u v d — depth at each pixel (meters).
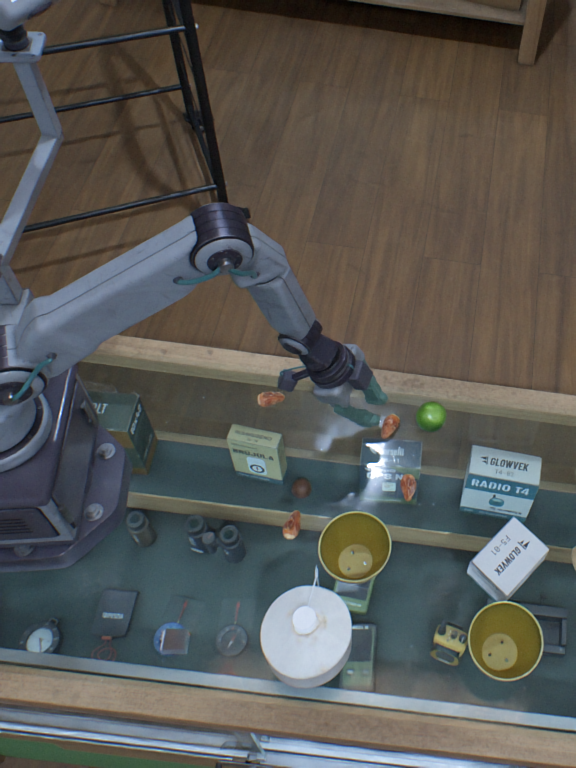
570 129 3.219
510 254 2.817
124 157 2.901
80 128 2.961
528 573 1.218
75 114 2.999
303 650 1.057
